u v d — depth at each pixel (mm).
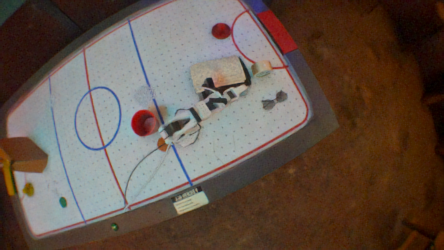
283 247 1287
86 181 644
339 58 1638
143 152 679
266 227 1329
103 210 623
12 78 902
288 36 758
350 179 1405
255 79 741
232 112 715
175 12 803
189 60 753
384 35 1761
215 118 709
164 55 756
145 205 623
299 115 717
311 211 1353
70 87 726
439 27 955
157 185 656
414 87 1626
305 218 1341
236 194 1386
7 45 665
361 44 1696
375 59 1666
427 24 1287
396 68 1664
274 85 738
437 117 1553
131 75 738
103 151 674
